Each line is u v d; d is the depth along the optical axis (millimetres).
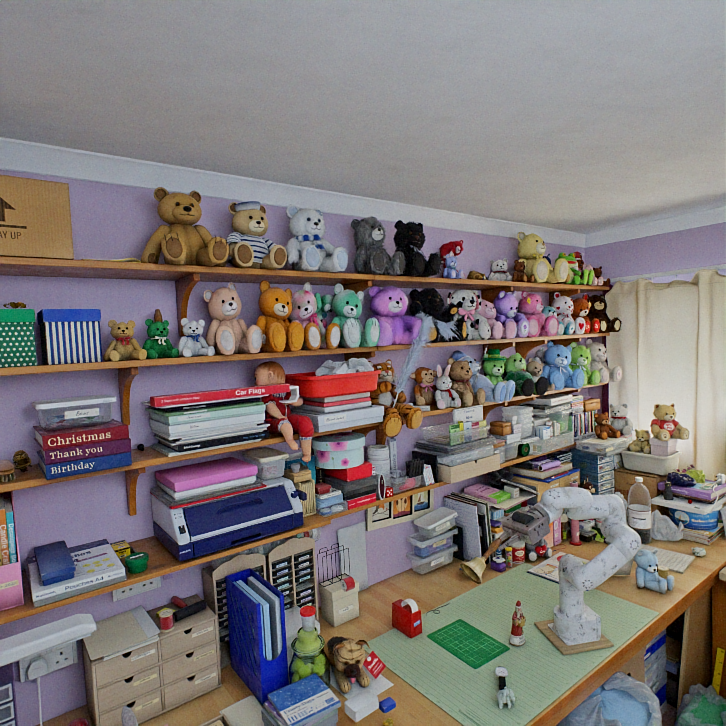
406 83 1217
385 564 2300
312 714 1335
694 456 2805
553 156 1776
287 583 1860
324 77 1171
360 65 1128
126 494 1635
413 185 2037
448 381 2224
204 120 1362
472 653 1715
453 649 1742
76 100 1218
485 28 1012
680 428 2753
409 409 2013
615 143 1679
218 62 1087
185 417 1511
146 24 947
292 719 1321
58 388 1517
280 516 1644
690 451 2832
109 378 1602
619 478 2850
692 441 2814
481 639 1792
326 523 1747
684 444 2850
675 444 2751
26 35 961
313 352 1803
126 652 1444
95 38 982
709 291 2645
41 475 1337
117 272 1480
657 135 1625
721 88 1318
